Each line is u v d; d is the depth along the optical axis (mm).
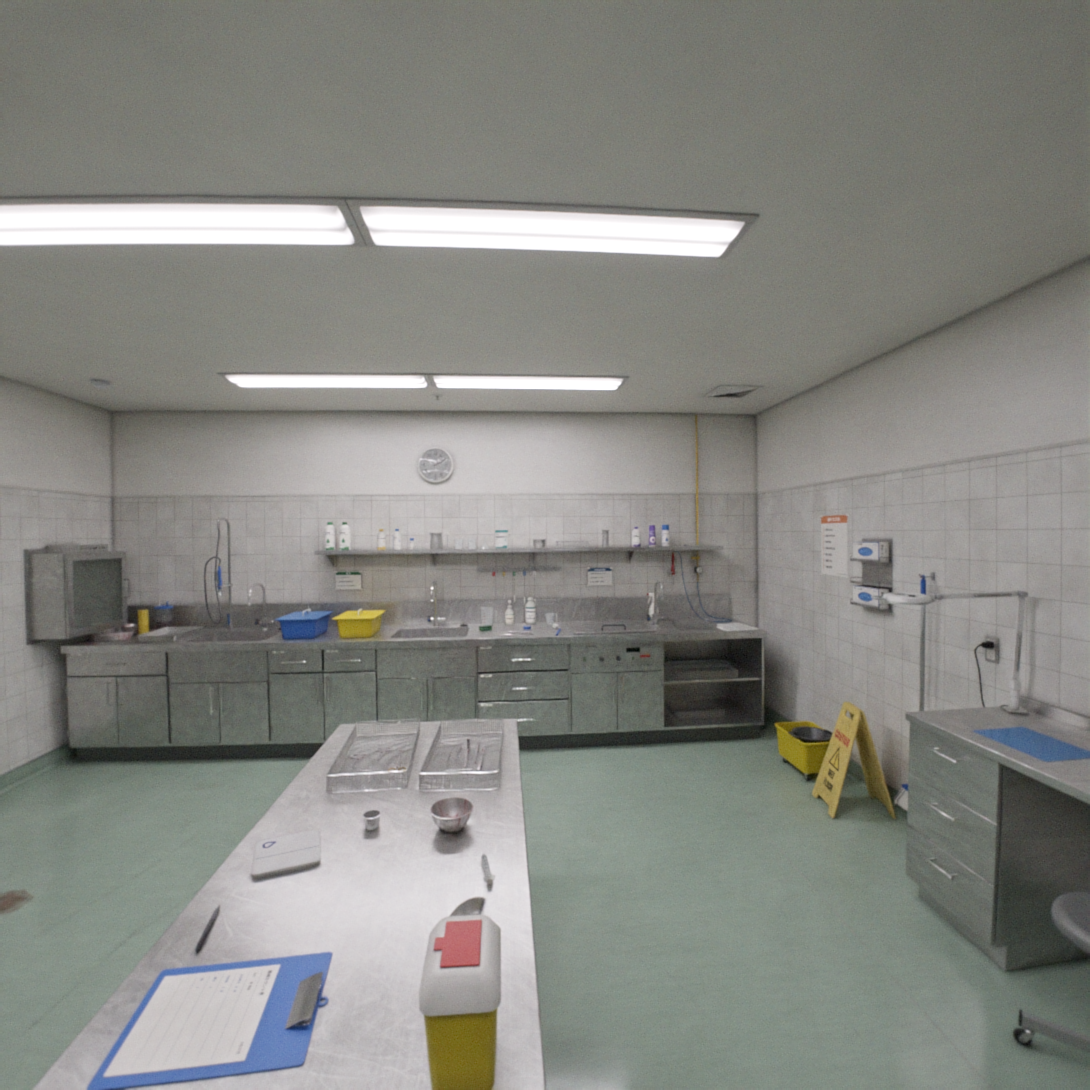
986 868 1869
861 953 1972
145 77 1153
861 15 1030
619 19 1051
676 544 4714
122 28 1029
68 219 1634
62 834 2795
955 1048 1564
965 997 1747
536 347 3009
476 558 4570
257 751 3847
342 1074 743
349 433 4472
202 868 2536
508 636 3967
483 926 806
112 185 1521
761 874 2478
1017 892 1843
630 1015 1738
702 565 4736
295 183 1553
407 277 2160
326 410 4447
